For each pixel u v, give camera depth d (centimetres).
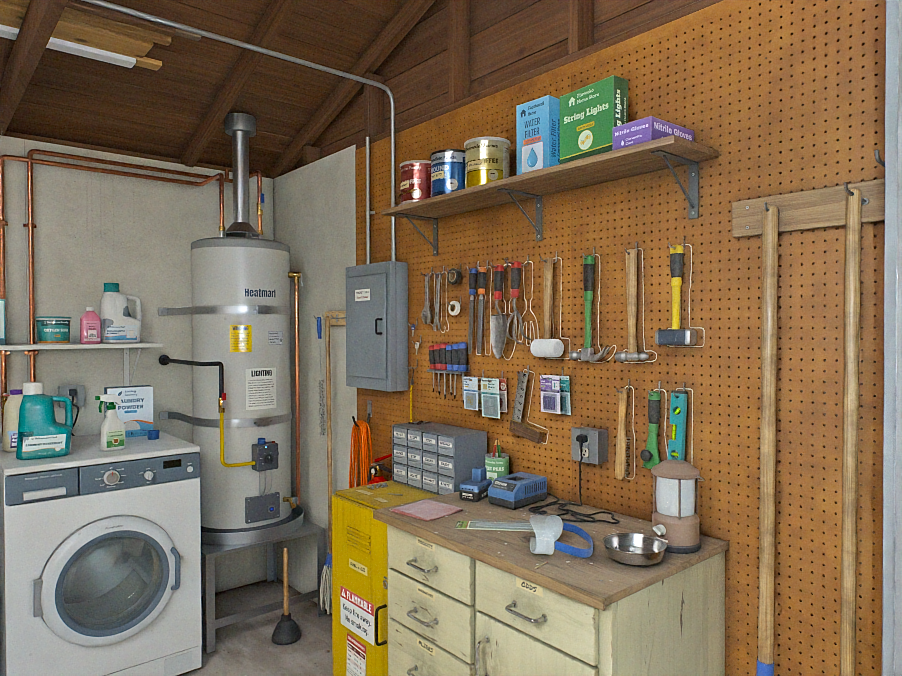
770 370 152.3
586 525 181.8
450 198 219.4
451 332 252.7
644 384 186.6
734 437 166.4
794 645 155.7
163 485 261.5
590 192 200.5
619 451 187.6
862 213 141.8
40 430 244.5
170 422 337.6
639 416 188.0
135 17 212.7
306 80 309.6
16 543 229.1
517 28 236.3
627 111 181.8
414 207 235.3
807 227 150.5
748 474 163.7
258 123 334.0
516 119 208.2
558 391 203.0
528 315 221.2
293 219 355.0
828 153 148.6
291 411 334.8
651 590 146.0
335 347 321.7
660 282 182.2
